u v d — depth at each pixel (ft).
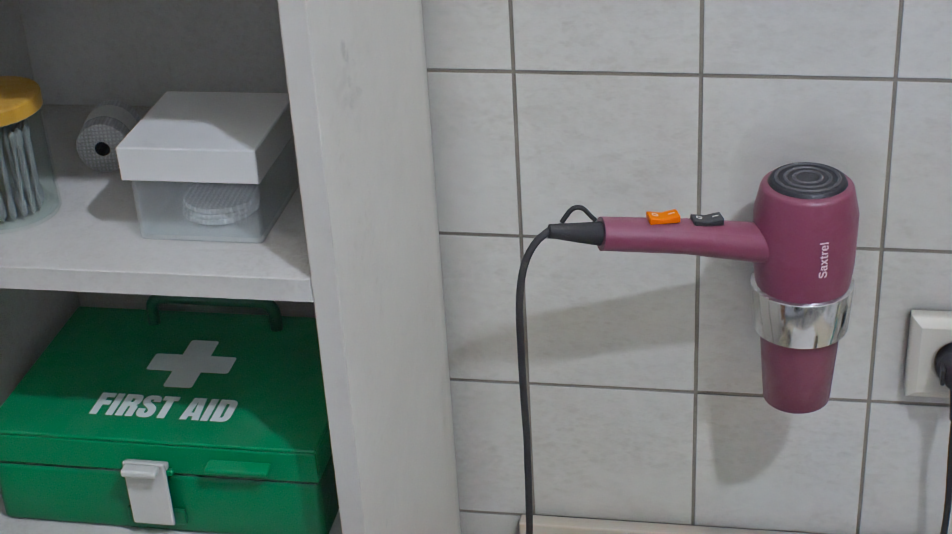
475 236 4.338
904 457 4.448
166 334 4.238
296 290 3.340
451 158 4.230
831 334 3.932
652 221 3.798
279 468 3.762
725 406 4.469
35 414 3.919
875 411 4.389
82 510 3.945
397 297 3.874
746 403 4.452
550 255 4.325
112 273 3.403
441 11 4.025
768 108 3.998
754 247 3.844
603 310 4.383
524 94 4.099
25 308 4.269
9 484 3.946
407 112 3.905
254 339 4.191
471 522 4.845
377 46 3.575
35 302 4.328
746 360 4.382
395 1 3.732
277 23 4.055
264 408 3.891
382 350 3.738
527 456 4.095
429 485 4.352
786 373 4.021
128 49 4.169
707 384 4.444
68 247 3.512
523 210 4.270
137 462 3.792
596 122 4.102
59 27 4.173
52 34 4.187
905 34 3.837
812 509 4.594
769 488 4.584
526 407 4.009
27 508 3.976
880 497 4.531
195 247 3.479
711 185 4.133
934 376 4.234
